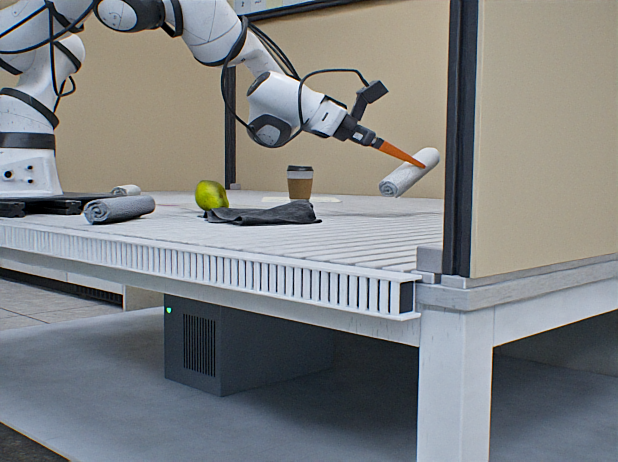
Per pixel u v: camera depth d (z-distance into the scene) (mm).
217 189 1517
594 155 816
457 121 672
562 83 753
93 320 2475
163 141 2687
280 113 1476
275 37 2697
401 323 740
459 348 695
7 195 1449
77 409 1582
